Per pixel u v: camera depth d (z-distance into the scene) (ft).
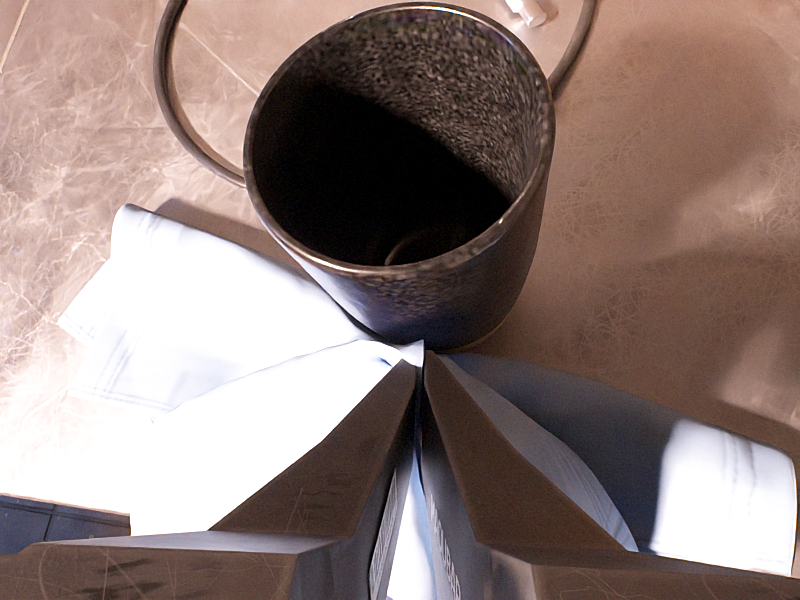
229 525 0.238
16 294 0.930
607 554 0.208
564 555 0.197
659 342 0.752
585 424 0.670
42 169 0.999
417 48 0.567
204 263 0.821
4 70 1.082
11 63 1.085
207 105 0.985
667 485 0.650
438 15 0.533
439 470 0.316
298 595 0.170
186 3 1.062
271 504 0.251
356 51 0.566
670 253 0.784
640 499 0.660
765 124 0.818
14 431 0.858
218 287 0.817
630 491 0.663
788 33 0.855
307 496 0.257
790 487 0.628
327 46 0.552
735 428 0.707
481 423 0.317
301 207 0.603
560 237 0.816
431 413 0.336
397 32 0.555
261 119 0.533
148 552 0.167
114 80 1.034
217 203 0.923
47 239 0.953
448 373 0.374
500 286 0.568
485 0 0.959
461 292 0.523
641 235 0.798
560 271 0.801
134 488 0.803
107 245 0.931
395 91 0.619
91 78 1.044
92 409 0.849
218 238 0.836
